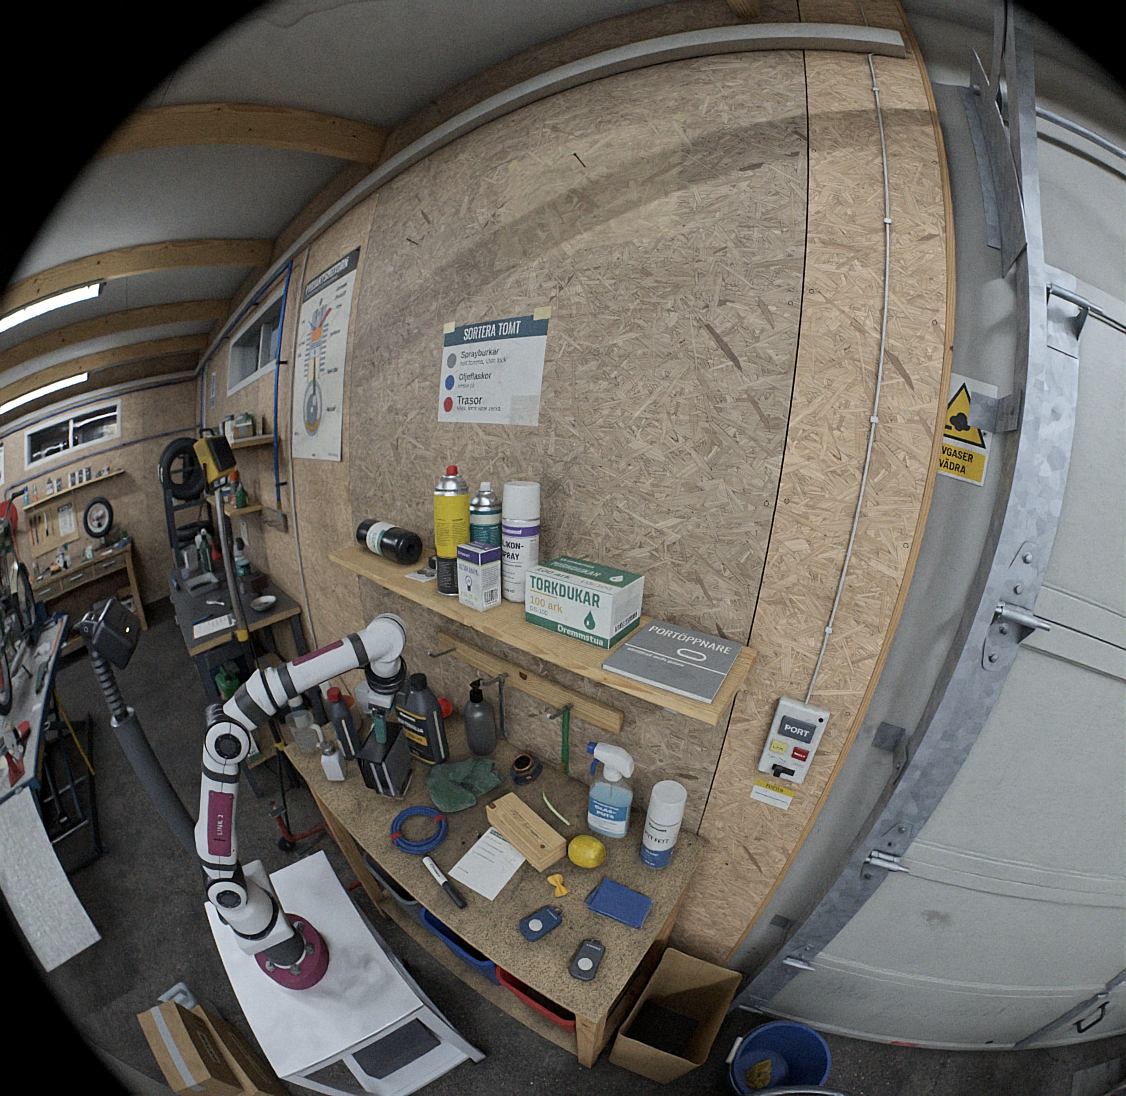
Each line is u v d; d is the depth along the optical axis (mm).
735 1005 980
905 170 321
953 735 543
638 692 546
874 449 502
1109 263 223
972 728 525
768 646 659
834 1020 888
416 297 786
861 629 581
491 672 971
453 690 1113
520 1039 891
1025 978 536
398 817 753
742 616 665
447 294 742
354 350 949
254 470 1635
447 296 744
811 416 528
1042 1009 502
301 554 1462
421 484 936
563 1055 861
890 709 632
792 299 482
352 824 716
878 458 503
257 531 1794
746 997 935
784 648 647
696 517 652
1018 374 348
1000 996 571
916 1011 731
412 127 623
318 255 955
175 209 426
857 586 567
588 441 698
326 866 721
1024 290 289
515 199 600
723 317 535
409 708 864
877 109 281
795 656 642
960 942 622
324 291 968
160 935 580
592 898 672
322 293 976
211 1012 413
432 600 706
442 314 764
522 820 777
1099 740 416
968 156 274
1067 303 283
